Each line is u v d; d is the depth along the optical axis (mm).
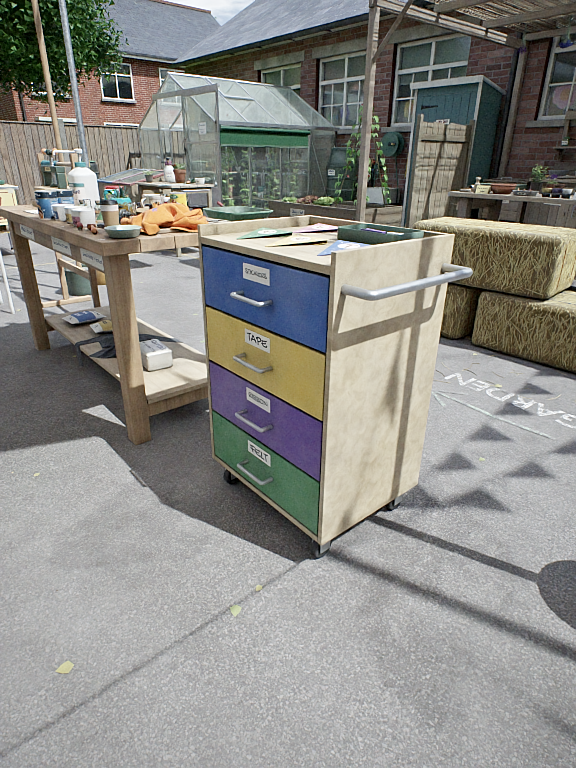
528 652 1146
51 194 2066
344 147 7899
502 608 1258
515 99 6122
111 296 1712
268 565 1382
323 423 1168
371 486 1384
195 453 1899
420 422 1447
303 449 1260
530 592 1305
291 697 1045
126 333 1762
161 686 1064
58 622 1207
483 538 1489
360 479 1334
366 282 1080
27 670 1094
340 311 1056
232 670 1099
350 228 1354
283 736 975
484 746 962
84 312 2790
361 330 1124
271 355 1259
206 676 1085
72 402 2279
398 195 7785
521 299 2737
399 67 7434
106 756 939
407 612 1244
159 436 2011
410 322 1242
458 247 2895
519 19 5071
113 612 1235
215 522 1542
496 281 2801
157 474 1771
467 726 995
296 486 1332
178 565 1379
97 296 3227
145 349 2180
